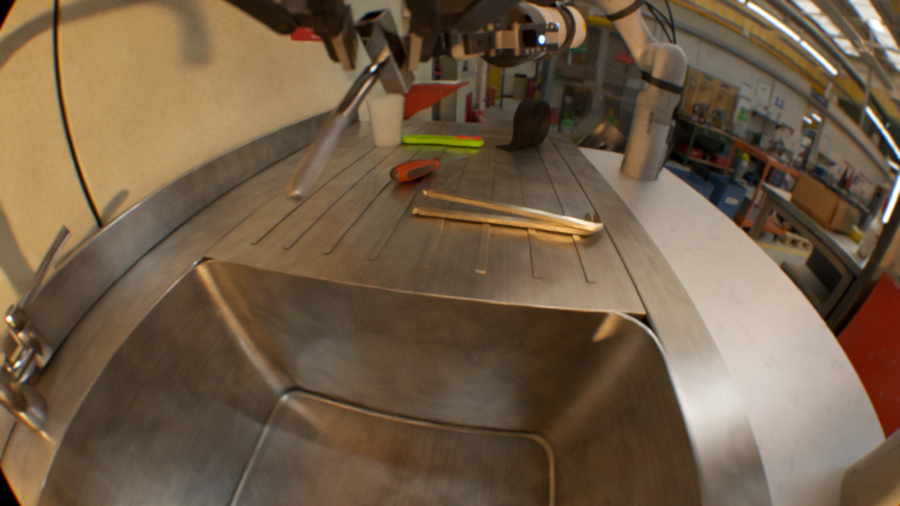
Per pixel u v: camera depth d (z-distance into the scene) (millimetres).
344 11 99
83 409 64
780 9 2818
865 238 321
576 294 200
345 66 132
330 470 268
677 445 111
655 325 173
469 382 260
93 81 97
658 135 515
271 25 82
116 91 134
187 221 274
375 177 375
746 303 249
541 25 172
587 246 253
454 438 321
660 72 436
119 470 74
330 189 342
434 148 497
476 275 215
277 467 254
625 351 190
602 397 217
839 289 394
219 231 255
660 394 143
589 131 1460
